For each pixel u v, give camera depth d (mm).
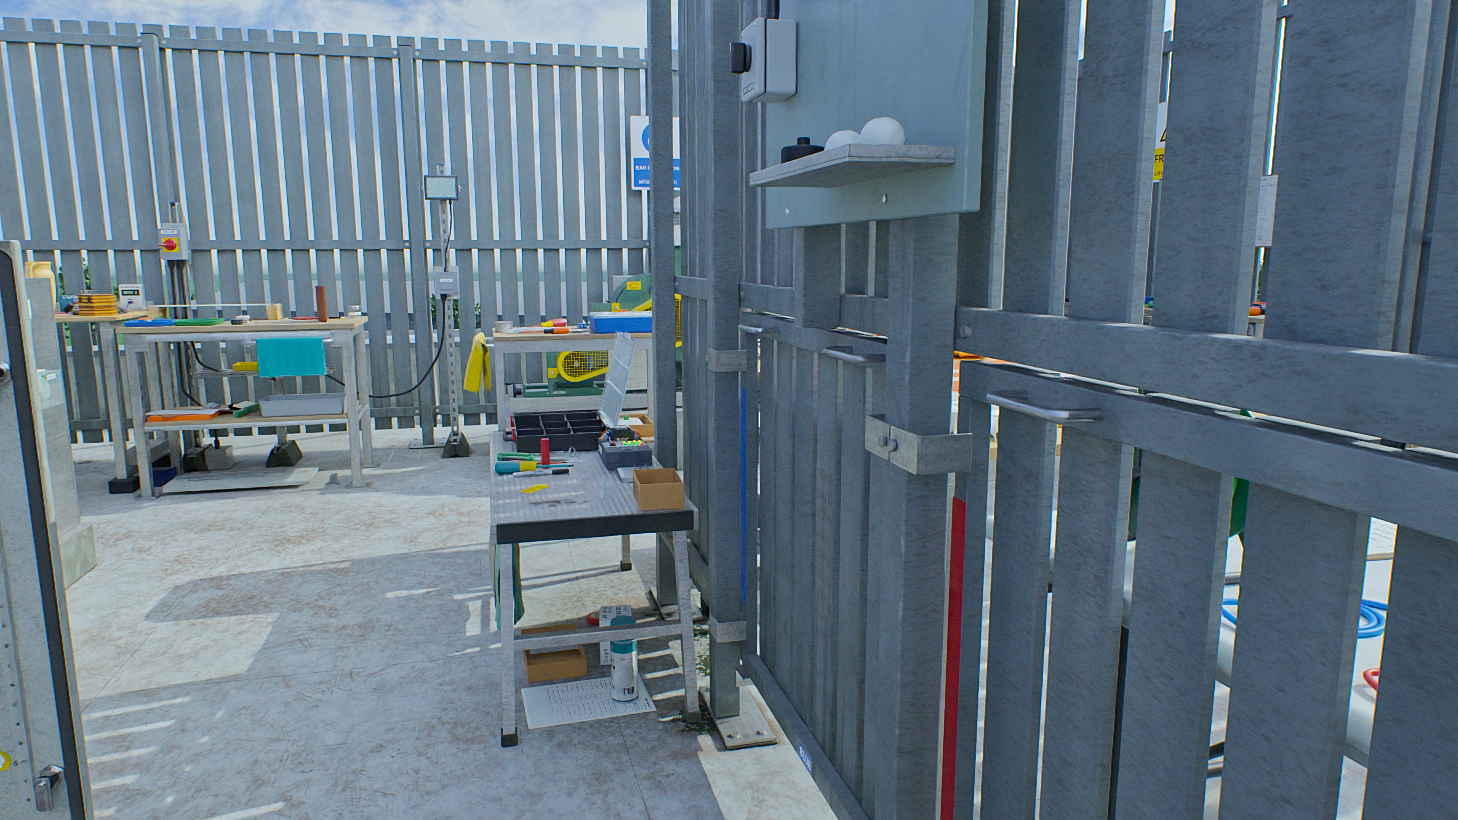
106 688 2337
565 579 3109
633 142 5225
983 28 859
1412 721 584
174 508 4003
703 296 2335
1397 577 590
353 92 4928
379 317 5142
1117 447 851
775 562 1962
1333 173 621
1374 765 611
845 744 1575
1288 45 4158
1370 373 568
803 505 1736
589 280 5383
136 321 4169
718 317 1985
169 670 2438
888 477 1127
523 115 5150
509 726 2054
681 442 4645
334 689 2327
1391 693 597
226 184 4855
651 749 2039
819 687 1694
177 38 4670
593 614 2760
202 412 4217
